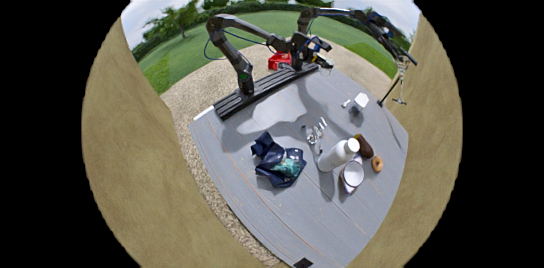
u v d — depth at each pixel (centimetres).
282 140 52.2
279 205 38.2
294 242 29.7
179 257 17.2
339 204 36.6
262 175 40.0
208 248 40.9
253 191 41.0
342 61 249.8
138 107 61.4
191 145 128.0
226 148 50.1
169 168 75.2
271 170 41.1
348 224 31.1
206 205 90.2
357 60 274.1
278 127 55.6
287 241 30.1
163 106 133.9
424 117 38.9
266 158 37.3
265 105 62.6
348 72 219.2
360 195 37.3
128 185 21.5
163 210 36.9
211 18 24.7
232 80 191.7
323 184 41.7
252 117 58.6
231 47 40.4
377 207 32.2
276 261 62.8
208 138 52.5
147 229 15.5
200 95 175.0
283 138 52.7
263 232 32.3
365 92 72.5
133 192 22.7
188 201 69.2
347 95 68.8
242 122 57.1
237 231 81.4
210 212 85.7
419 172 26.6
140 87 72.2
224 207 94.0
